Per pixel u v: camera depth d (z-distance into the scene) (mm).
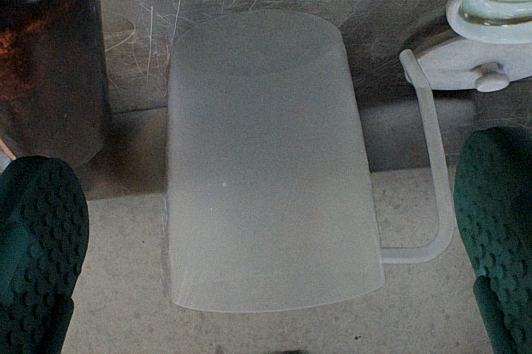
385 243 356
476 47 218
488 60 241
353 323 351
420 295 351
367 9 193
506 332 65
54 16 88
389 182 360
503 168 67
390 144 323
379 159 322
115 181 327
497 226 71
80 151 165
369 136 324
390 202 359
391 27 215
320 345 350
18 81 100
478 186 79
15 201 70
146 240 362
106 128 177
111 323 357
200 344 353
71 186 89
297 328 352
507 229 67
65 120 134
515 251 64
